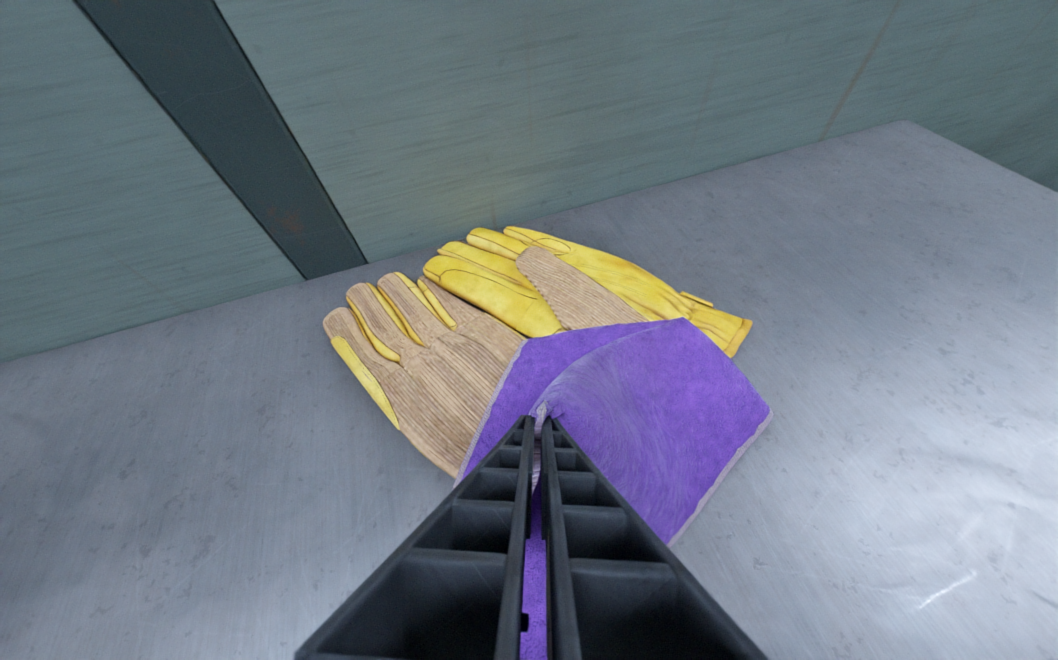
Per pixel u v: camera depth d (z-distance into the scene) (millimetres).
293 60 224
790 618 181
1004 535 193
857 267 304
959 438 222
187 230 282
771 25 297
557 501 68
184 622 200
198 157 248
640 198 379
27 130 212
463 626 51
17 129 211
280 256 323
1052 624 172
